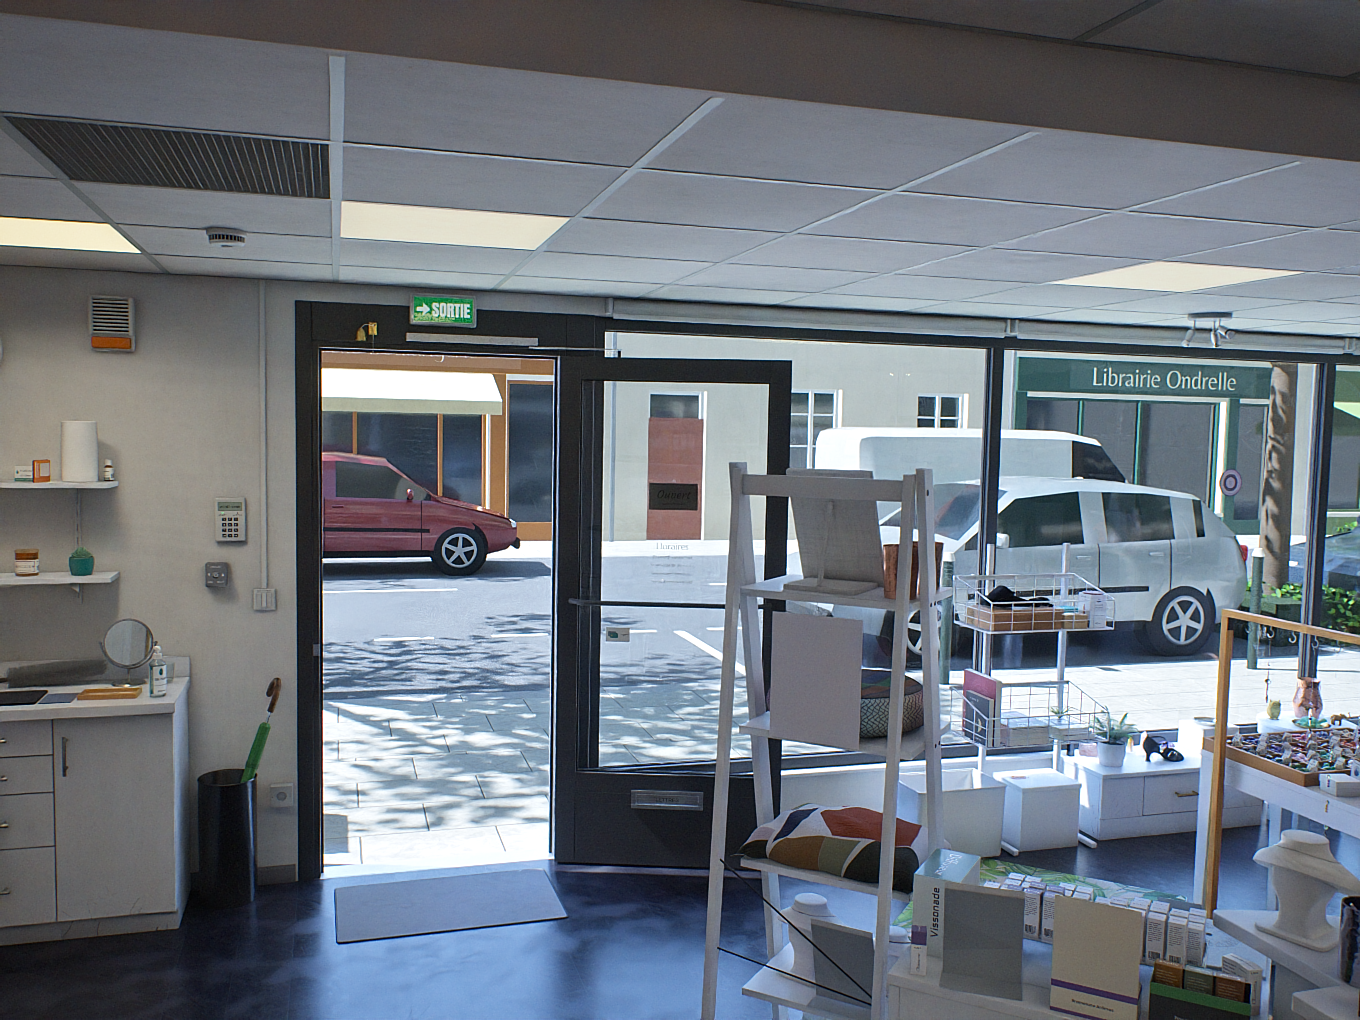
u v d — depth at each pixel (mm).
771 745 4742
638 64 1805
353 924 4193
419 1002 3644
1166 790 5324
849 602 2438
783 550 4679
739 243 3338
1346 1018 1855
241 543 4434
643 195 2687
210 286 4331
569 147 2243
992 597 4925
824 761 5270
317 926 4181
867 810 2770
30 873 3929
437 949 4016
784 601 4694
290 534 4483
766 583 2643
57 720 3915
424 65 1742
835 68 1900
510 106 1965
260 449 4420
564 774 4791
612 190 2627
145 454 4312
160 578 4361
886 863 2330
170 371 4314
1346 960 1970
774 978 2755
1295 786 3512
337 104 1967
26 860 3922
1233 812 5447
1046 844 5115
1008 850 5053
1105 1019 2080
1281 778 3568
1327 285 3974
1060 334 5341
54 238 3503
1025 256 3472
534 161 2356
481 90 1876
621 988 3762
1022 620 4922
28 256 3899
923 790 5173
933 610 2436
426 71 1781
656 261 3726
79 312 4211
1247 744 3842
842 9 1874
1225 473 5823
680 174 2449
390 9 1693
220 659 4446
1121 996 2065
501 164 2398
